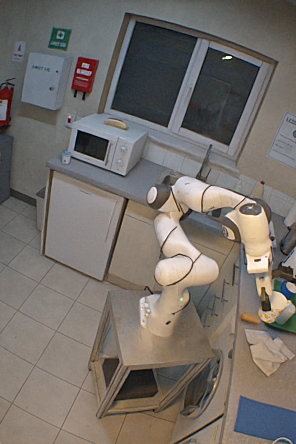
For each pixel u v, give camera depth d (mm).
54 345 1864
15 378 1562
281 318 1303
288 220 2214
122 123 2051
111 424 1516
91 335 2027
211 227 1883
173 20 1799
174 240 1147
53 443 1298
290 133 2000
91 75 2134
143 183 2080
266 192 2294
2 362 1615
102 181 1945
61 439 1336
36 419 1390
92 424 1482
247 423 859
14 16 1991
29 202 3000
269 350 1141
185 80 2156
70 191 2062
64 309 2136
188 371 1332
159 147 2352
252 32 1699
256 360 1109
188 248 1135
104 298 2342
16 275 2236
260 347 1135
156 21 1948
